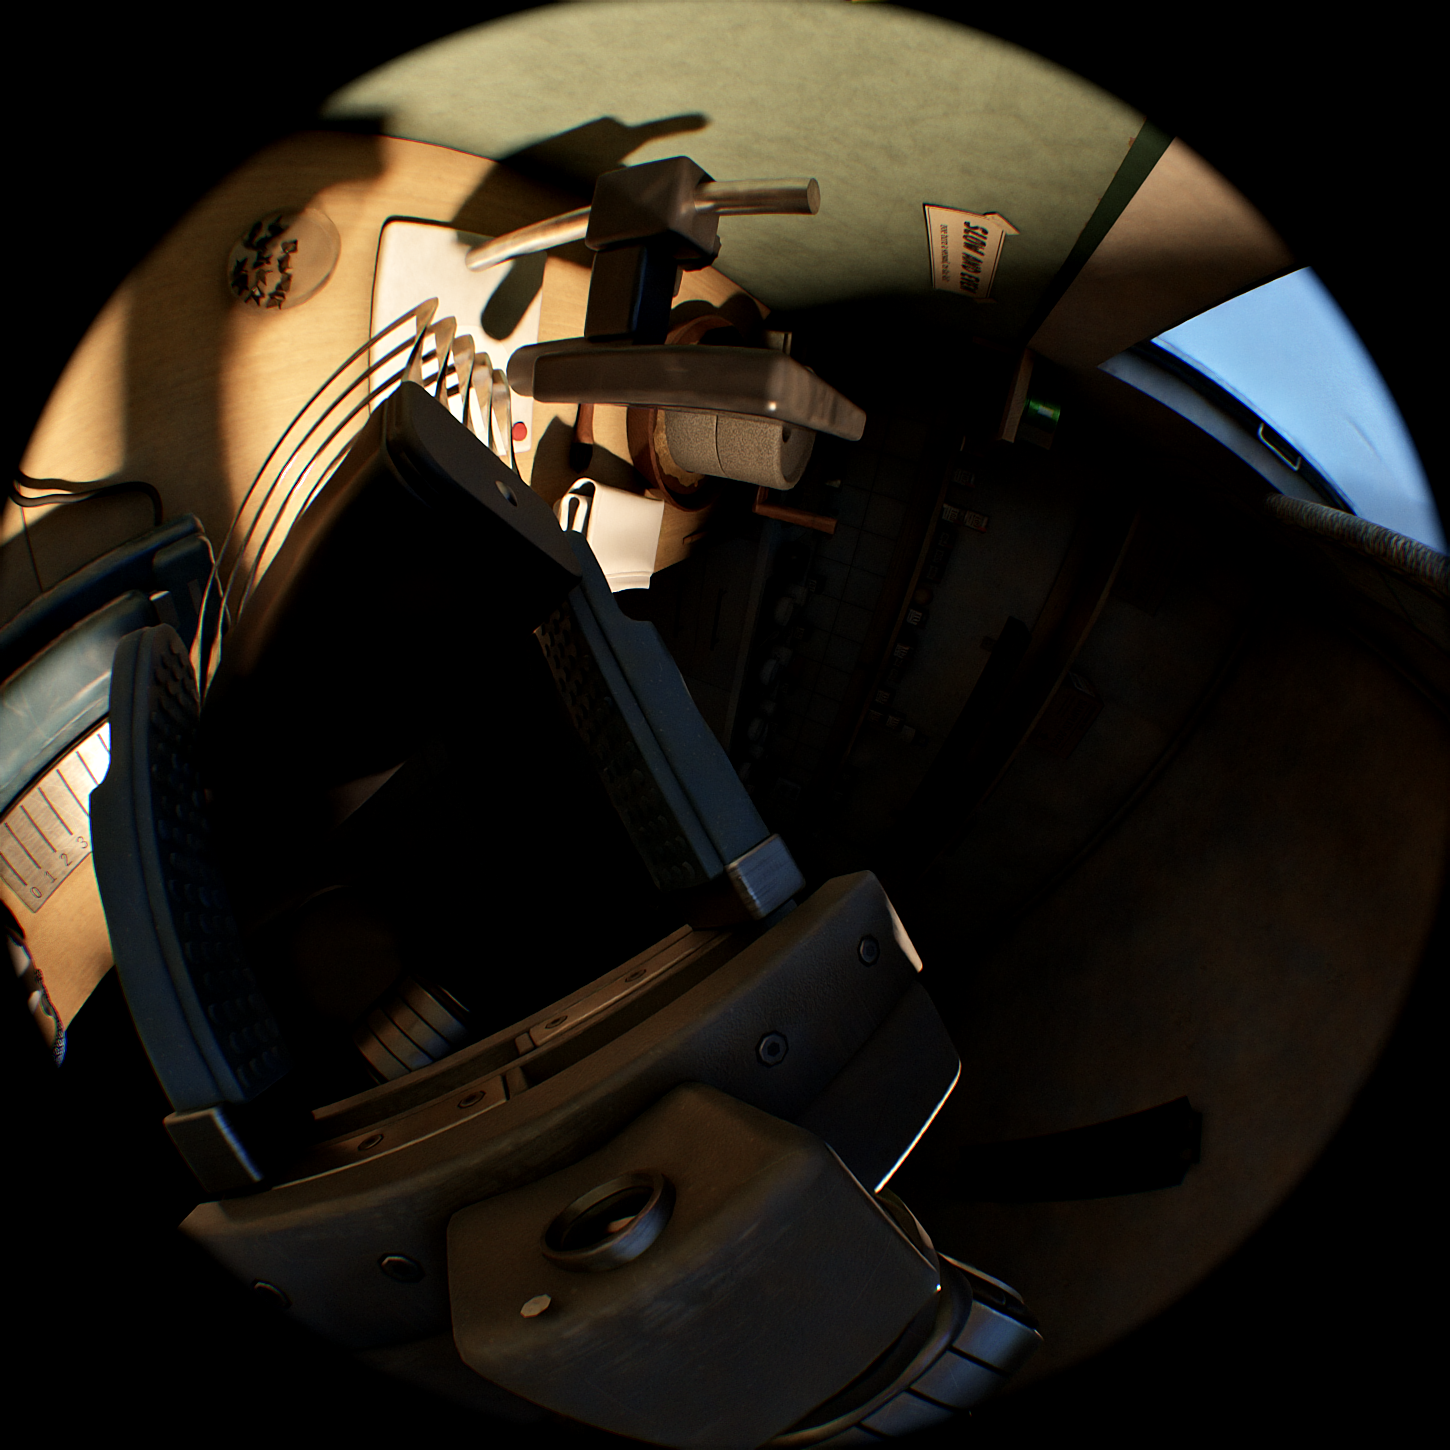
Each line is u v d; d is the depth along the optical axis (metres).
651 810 0.070
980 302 0.334
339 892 0.335
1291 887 0.442
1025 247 0.174
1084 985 1.212
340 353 0.159
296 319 0.111
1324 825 0.378
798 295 0.519
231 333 0.076
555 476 0.432
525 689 1.735
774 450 0.491
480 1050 0.053
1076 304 0.226
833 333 0.722
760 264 0.406
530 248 0.166
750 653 1.307
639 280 0.158
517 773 1.881
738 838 0.067
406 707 0.056
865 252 0.305
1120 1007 0.943
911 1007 0.054
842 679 1.836
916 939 2.560
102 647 0.057
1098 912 1.368
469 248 0.168
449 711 0.065
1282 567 0.516
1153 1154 0.383
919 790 1.656
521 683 1.697
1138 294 0.142
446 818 1.529
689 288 0.426
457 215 0.145
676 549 0.760
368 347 0.062
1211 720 1.017
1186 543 0.878
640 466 0.533
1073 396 0.528
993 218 0.151
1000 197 0.120
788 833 2.503
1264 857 0.588
